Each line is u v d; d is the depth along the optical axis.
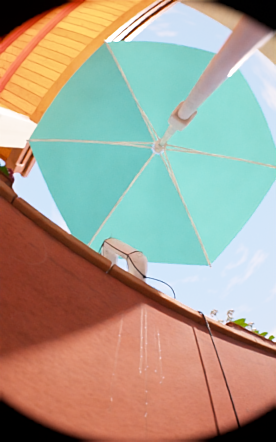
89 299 0.371
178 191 1.787
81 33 1.566
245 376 0.386
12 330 0.203
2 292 0.242
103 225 1.787
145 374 0.272
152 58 1.334
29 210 0.460
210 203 1.732
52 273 0.364
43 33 1.474
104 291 0.424
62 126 1.524
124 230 1.762
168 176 1.854
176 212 1.806
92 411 0.162
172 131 0.809
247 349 0.540
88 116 1.544
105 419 0.158
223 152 1.684
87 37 1.590
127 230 1.761
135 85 1.520
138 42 1.241
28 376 0.159
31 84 1.741
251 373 0.411
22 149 1.782
